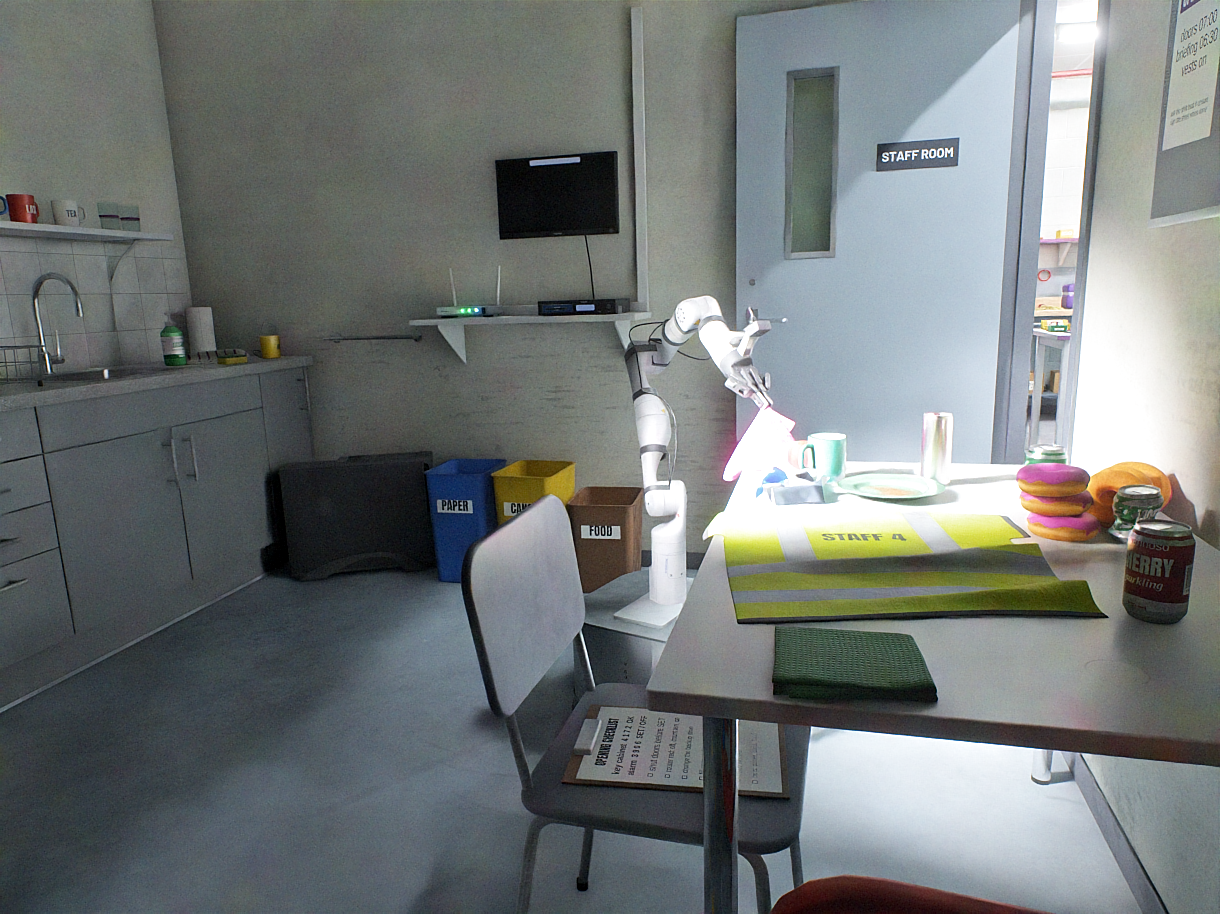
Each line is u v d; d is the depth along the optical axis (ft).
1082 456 6.266
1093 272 6.103
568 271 10.801
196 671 8.563
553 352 11.083
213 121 11.643
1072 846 5.486
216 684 8.252
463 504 10.664
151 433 9.243
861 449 9.888
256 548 11.010
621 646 6.837
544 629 4.201
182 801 6.312
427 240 11.205
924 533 4.408
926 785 6.206
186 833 5.926
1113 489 4.463
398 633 9.372
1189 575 3.120
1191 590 3.507
